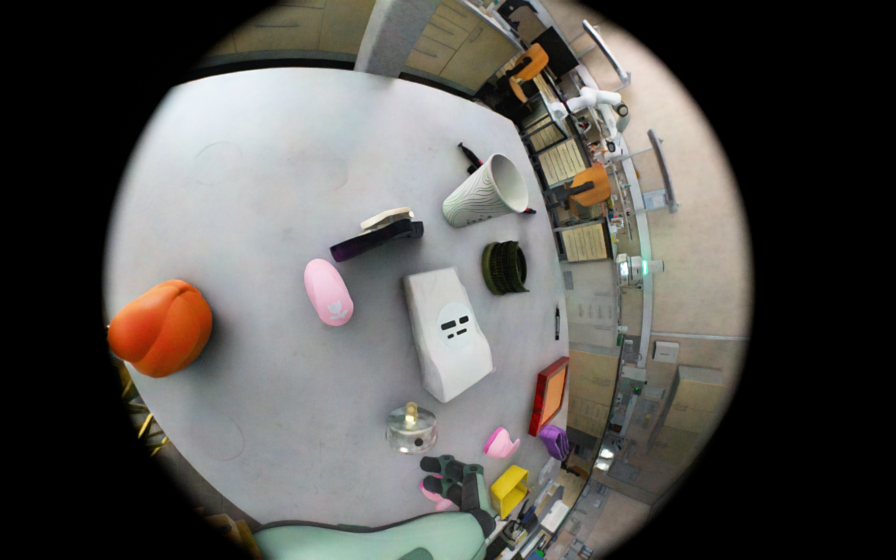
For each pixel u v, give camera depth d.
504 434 0.313
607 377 1.784
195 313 0.087
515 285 0.272
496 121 0.382
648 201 1.234
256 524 0.419
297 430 0.152
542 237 0.450
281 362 0.153
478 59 0.974
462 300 0.241
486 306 0.312
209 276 0.118
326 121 0.175
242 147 0.126
